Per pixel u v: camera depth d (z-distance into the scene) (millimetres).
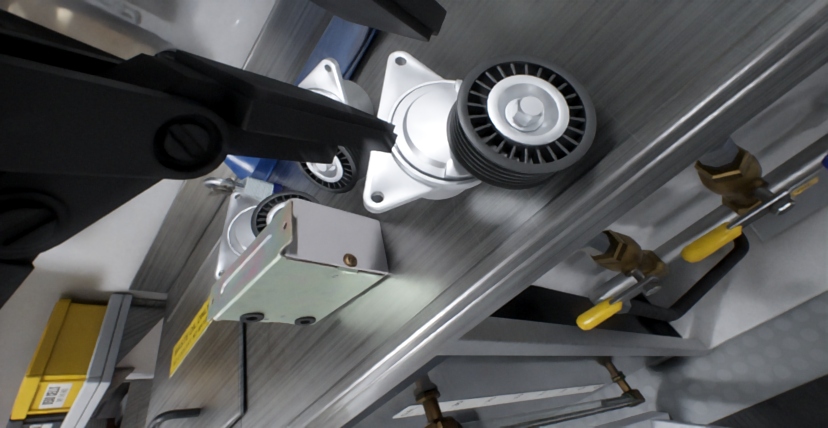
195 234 696
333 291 251
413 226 244
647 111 153
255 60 508
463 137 152
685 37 150
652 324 784
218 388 395
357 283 248
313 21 496
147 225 667
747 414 695
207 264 585
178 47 483
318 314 281
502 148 153
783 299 671
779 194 257
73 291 724
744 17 137
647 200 354
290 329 329
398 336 206
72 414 680
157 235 671
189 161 55
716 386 739
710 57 141
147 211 646
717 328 726
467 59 253
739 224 271
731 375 728
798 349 673
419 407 449
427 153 165
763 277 699
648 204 360
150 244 700
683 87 135
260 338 370
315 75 276
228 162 490
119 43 460
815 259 656
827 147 306
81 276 704
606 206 159
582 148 149
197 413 413
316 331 295
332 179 293
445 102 174
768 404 678
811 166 312
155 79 54
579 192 152
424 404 408
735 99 132
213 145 57
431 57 288
